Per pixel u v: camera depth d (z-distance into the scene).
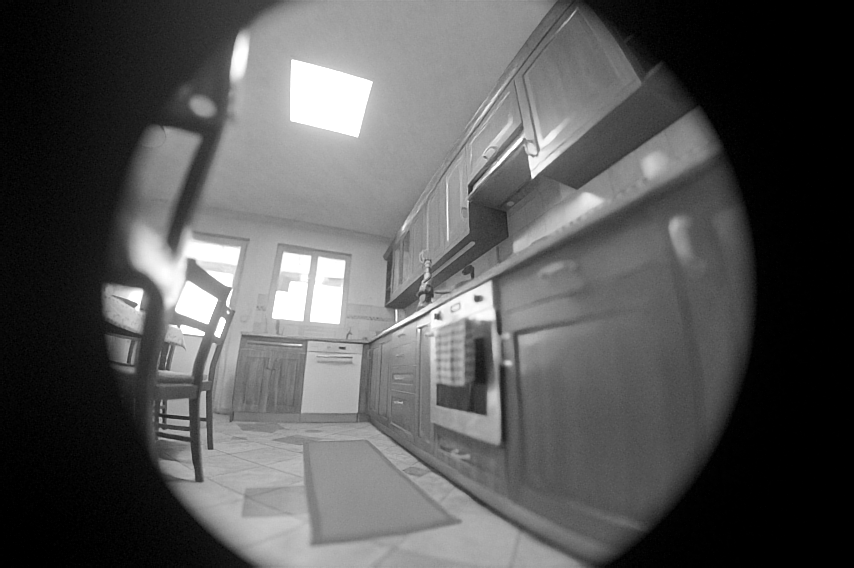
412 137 2.482
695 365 0.457
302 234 3.902
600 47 0.982
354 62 1.802
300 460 1.563
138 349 0.439
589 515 0.591
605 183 1.302
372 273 4.147
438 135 2.458
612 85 0.932
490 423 0.976
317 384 2.950
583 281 0.722
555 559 0.646
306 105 2.090
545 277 0.838
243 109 2.103
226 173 2.849
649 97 0.898
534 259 0.912
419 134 2.448
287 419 2.812
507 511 0.946
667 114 0.953
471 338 1.117
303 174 2.937
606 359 0.634
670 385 0.491
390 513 0.963
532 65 1.411
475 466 1.070
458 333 1.139
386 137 2.480
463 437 1.167
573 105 1.118
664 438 0.485
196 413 1.111
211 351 2.295
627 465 0.540
